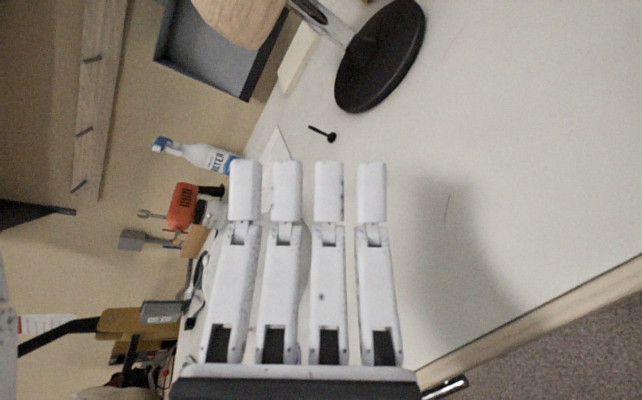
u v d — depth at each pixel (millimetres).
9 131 644
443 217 202
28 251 903
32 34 539
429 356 183
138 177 831
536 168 159
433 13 271
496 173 178
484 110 197
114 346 1083
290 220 107
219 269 98
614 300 121
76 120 653
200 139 803
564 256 138
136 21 572
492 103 193
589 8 158
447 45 244
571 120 151
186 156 702
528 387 755
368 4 394
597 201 134
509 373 799
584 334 692
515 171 169
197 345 682
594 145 140
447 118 223
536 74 173
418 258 210
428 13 278
